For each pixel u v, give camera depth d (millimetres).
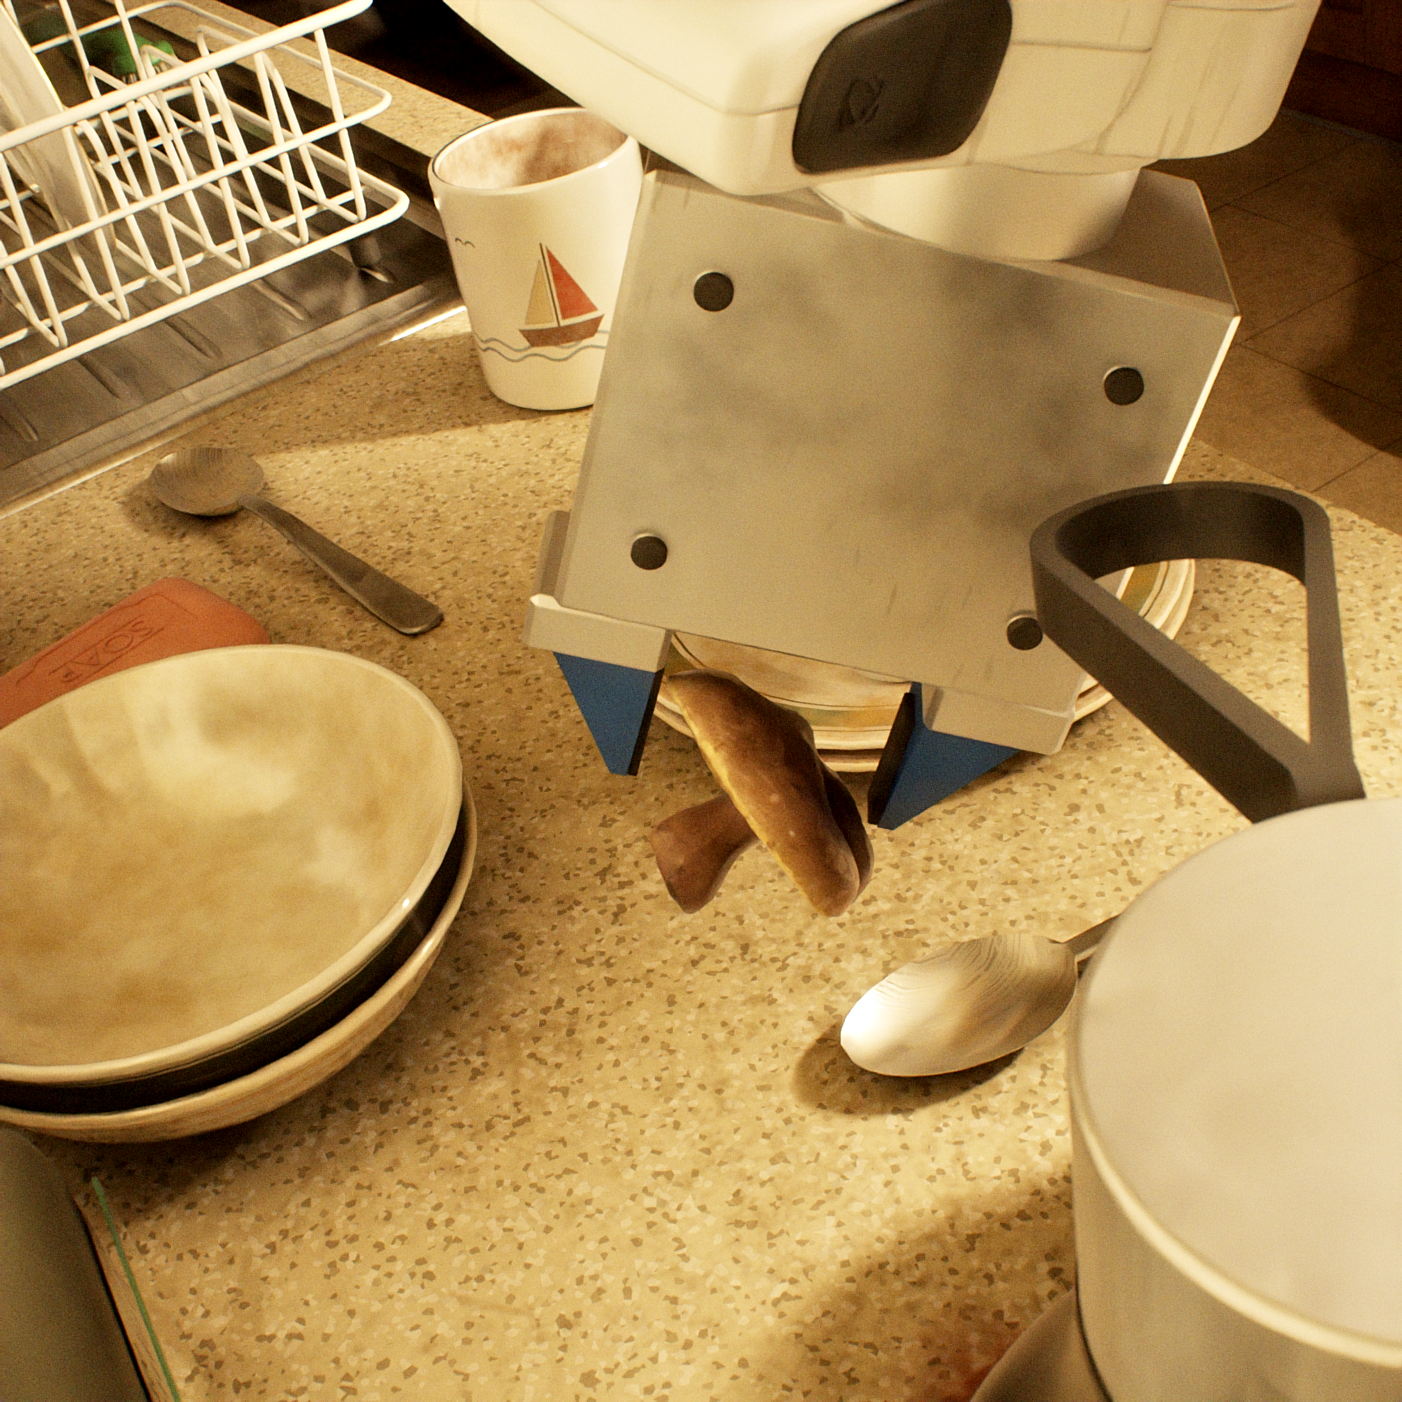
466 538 709
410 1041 515
